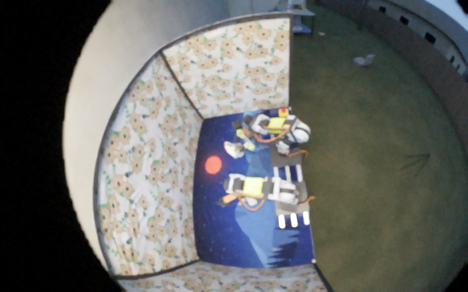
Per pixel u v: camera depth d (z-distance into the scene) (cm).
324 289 31.1
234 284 37.9
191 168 90.7
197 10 123.7
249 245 69.3
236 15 342.0
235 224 75.9
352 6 550.3
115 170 23.8
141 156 42.7
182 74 71.6
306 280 42.4
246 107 114.5
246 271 55.8
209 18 178.6
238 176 55.0
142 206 35.3
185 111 88.7
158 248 32.7
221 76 82.5
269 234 73.4
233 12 327.4
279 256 65.9
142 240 25.2
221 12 246.1
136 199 32.8
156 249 30.9
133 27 27.4
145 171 44.0
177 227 56.1
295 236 72.7
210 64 72.1
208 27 49.0
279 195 50.2
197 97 93.6
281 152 89.8
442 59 189.0
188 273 36.1
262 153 100.1
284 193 50.1
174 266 35.4
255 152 100.5
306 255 65.8
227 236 71.4
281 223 75.4
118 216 17.5
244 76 86.5
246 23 53.9
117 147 26.7
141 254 19.1
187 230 64.5
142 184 39.8
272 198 45.9
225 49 65.6
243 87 95.0
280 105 118.1
